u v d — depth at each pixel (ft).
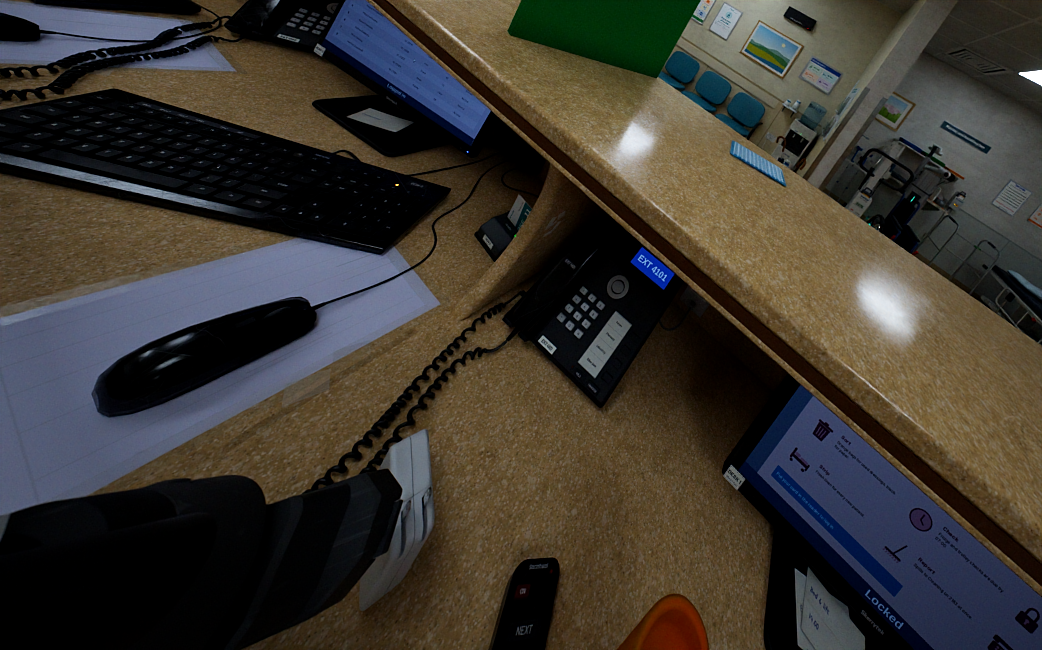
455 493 1.065
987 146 13.829
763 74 13.386
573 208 1.776
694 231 0.951
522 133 1.116
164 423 0.905
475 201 2.077
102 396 0.868
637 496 1.290
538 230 1.592
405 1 1.289
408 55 2.139
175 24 2.025
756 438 1.322
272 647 0.746
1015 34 8.606
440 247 1.715
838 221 1.757
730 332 2.123
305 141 1.822
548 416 1.357
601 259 1.746
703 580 1.190
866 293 1.195
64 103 1.338
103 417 0.868
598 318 1.592
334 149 1.873
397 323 1.354
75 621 0.317
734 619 1.149
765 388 2.024
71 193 1.185
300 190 1.543
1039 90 11.171
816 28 12.741
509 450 1.213
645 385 1.665
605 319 1.595
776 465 1.294
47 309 0.960
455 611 0.896
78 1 1.780
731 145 1.890
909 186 12.373
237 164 1.490
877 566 1.185
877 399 0.785
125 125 1.391
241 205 1.376
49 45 1.557
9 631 0.286
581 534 1.131
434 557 0.948
